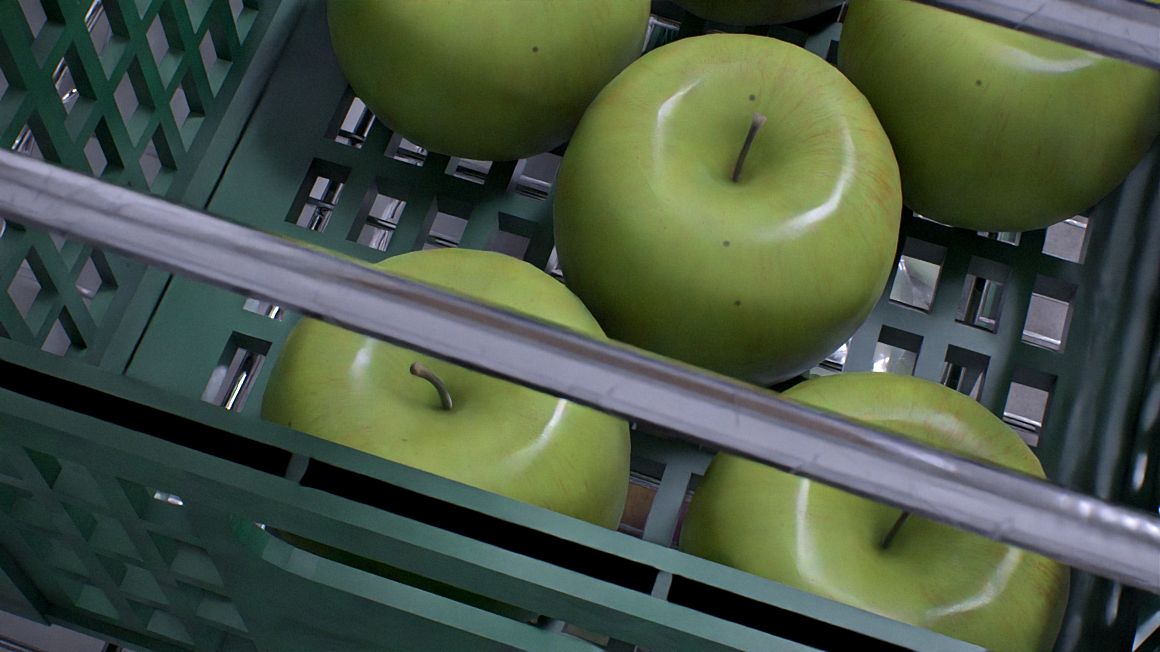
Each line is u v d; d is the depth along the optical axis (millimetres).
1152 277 507
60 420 310
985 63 456
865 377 419
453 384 427
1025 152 462
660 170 439
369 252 507
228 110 528
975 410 413
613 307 451
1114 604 462
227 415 310
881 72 474
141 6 453
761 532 397
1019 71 455
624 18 479
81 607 446
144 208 76
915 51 464
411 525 302
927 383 419
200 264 75
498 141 492
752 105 452
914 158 478
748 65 453
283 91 532
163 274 503
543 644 350
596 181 444
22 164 77
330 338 416
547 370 73
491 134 489
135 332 494
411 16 465
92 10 558
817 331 445
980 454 405
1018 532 71
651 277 435
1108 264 509
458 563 301
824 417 72
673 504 473
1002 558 394
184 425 309
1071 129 459
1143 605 450
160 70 482
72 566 418
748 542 398
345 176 526
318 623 383
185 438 308
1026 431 498
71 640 792
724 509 406
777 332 439
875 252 444
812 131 446
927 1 84
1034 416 1527
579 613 304
